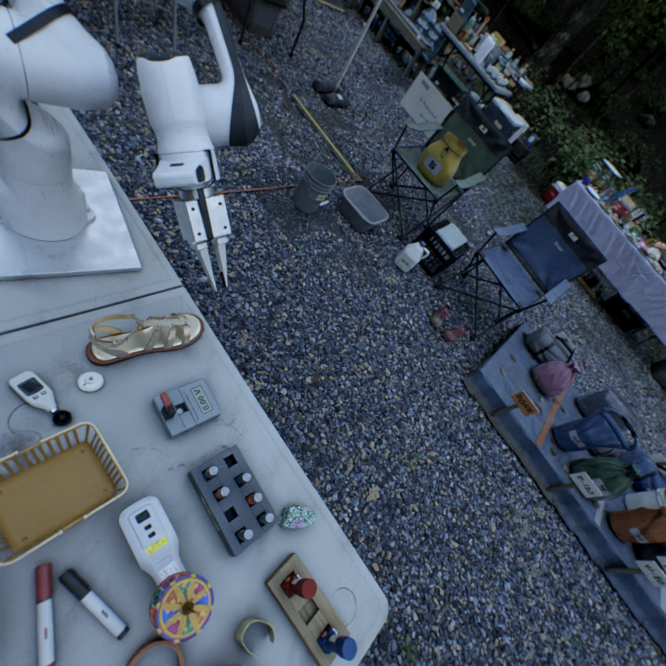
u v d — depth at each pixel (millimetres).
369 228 2701
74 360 687
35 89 528
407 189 3482
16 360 641
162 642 549
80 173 867
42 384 628
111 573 573
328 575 741
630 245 4197
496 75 4529
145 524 579
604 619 2116
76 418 646
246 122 608
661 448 3697
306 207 2436
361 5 5460
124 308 785
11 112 544
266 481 768
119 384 709
